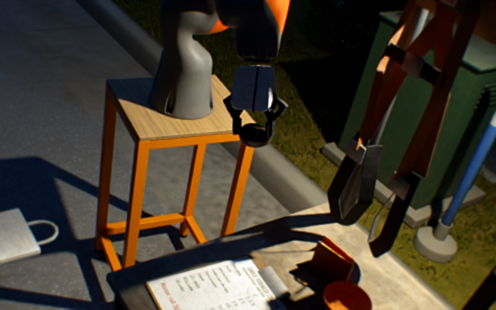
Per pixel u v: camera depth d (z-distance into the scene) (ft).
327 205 5.752
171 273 4.596
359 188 5.405
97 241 8.349
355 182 5.309
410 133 9.546
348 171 5.015
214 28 6.240
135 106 6.649
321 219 5.546
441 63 4.159
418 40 4.278
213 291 4.506
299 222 5.443
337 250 4.850
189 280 4.552
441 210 9.932
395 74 4.515
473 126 9.258
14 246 5.503
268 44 4.253
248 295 4.542
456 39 3.859
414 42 4.310
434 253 9.012
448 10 4.022
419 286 5.030
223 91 7.375
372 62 9.917
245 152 6.946
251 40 4.233
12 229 5.681
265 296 4.568
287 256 5.022
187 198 8.696
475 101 8.815
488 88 8.824
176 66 6.392
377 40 9.742
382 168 10.178
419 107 9.306
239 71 4.409
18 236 5.619
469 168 8.464
